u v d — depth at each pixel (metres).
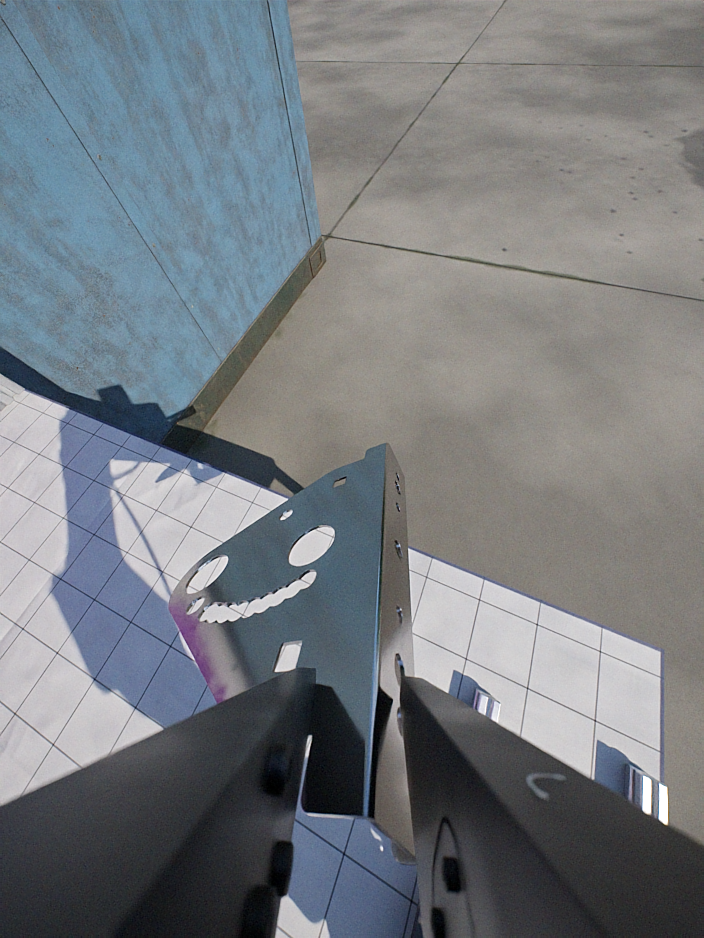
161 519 0.420
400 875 0.259
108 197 0.781
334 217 2.064
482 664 0.319
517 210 1.926
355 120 2.742
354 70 3.331
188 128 0.901
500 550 1.050
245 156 1.109
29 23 0.581
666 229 1.727
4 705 0.338
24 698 0.339
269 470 1.259
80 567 0.399
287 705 0.057
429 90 2.909
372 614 0.112
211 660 0.129
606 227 1.779
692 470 1.117
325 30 4.136
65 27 0.623
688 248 1.643
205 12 0.841
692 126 2.209
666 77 2.608
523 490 1.135
